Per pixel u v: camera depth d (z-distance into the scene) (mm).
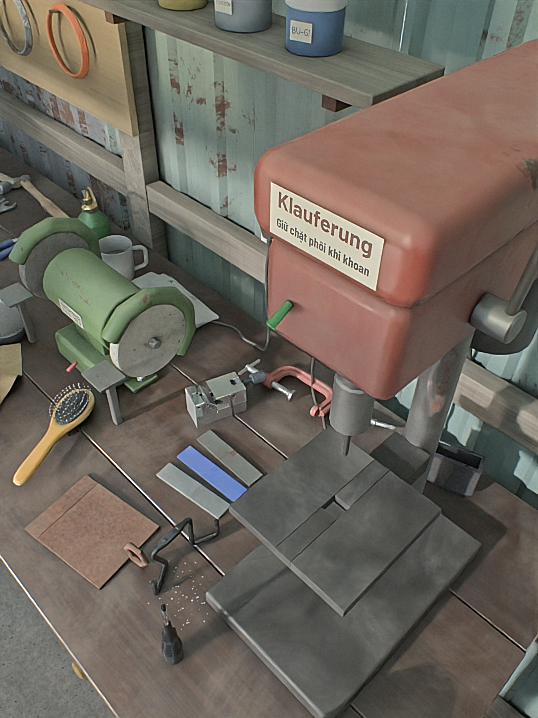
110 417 1164
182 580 936
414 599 889
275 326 500
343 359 492
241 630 854
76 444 1118
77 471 1075
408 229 378
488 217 412
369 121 478
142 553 920
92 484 1049
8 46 1559
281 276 498
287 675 812
